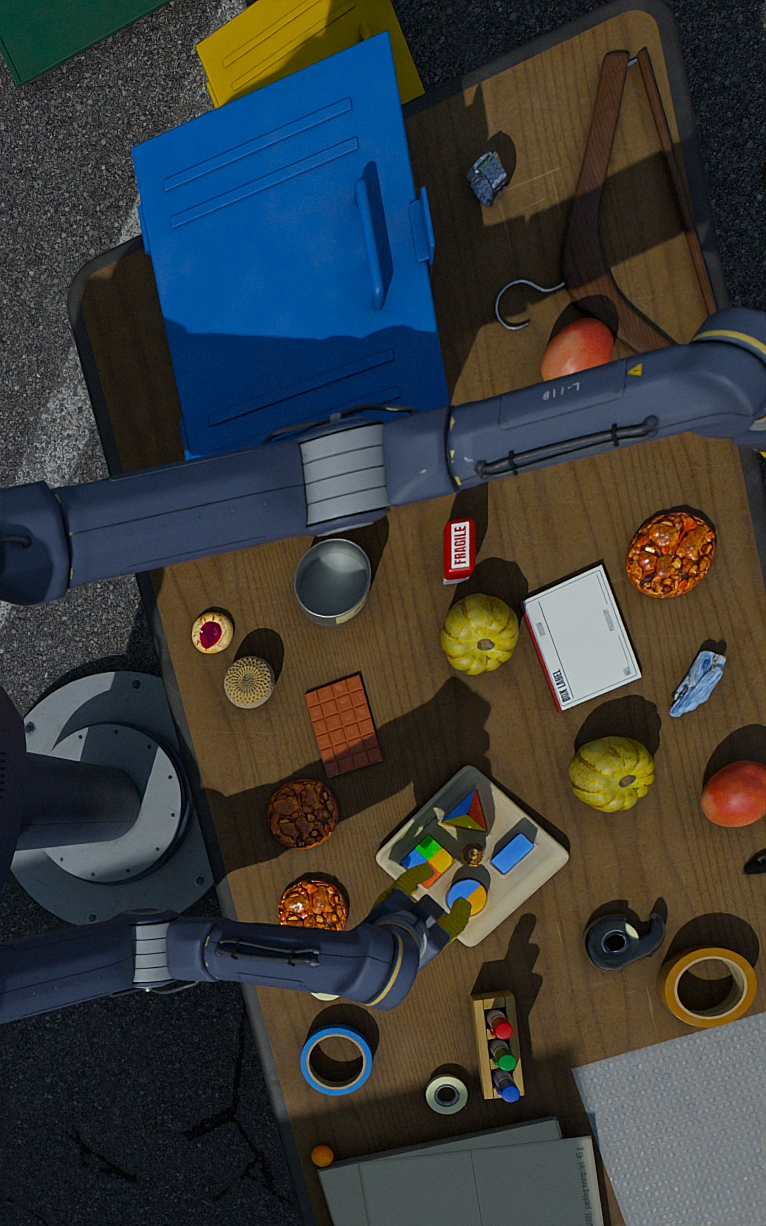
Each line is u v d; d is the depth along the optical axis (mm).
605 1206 1563
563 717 1456
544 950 1520
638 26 1290
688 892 1454
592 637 1418
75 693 2322
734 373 955
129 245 1497
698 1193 1524
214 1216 2512
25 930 2510
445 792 1501
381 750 1530
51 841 1731
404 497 1145
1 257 2236
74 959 1384
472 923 1524
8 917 2516
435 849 1503
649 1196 1543
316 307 1253
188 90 2079
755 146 1848
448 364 1415
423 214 1192
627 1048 1513
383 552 1480
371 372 1250
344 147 1212
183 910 2347
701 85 1853
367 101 1199
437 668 1489
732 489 1352
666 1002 1448
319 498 1148
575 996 1520
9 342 2265
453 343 1408
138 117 2113
